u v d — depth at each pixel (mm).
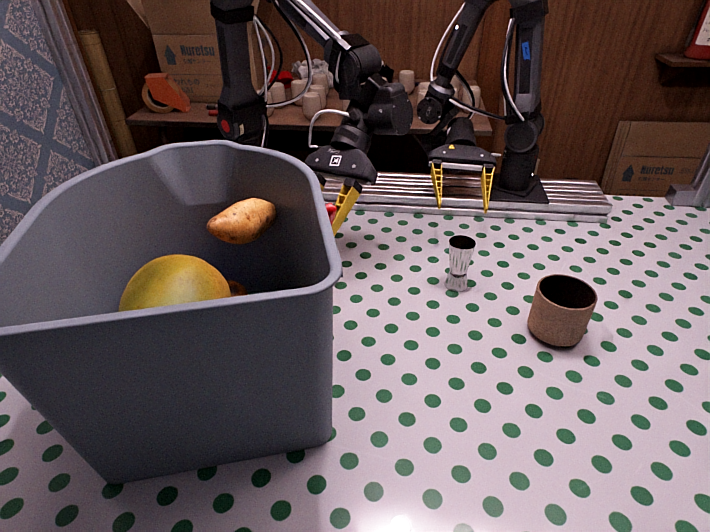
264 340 389
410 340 671
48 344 344
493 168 868
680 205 985
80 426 417
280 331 385
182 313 339
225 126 938
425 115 948
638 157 2105
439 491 490
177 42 1658
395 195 957
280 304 364
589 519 465
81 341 348
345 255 851
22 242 428
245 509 477
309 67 804
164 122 1624
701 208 976
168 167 606
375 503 480
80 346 351
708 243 868
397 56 2022
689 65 1771
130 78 2223
